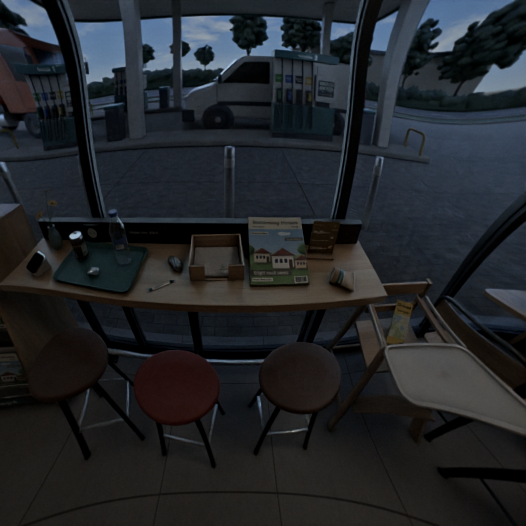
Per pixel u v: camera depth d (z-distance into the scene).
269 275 0.945
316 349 1.017
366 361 1.119
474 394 0.812
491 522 1.116
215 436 1.256
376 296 0.867
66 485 1.115
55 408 1.340
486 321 1.893
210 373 0.933
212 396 0.844
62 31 0.745
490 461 1.243
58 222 1.085
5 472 1.177
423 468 1.177
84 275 0.940
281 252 0.997
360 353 1.717
